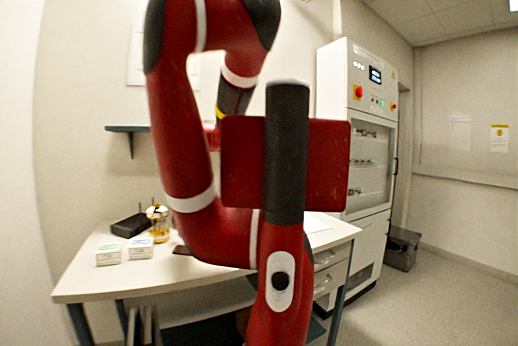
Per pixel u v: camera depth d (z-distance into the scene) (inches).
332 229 39.17
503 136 59.51
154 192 41.54
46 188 29.84
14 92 21.22
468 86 72.14
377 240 65.10
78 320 16.84
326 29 60.66
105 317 37.02
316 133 14.36
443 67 82.30
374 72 54.40
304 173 13.23
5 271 17.63
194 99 12.14
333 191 14.67
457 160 80.01
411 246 76.28
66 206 32.24
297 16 54.65
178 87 10.41
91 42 31.36
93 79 32.75
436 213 89.95
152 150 40.53
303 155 12.95
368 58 52.98
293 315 13.48
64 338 29.97
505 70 55.42
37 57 26.04
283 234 13.02
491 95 62.80
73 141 32.12
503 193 60.00
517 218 53.80
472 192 73.22
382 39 77.93
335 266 36.83
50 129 29.41
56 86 29.04
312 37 58.08
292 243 13.15
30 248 25.19
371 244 63.20
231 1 9.86
